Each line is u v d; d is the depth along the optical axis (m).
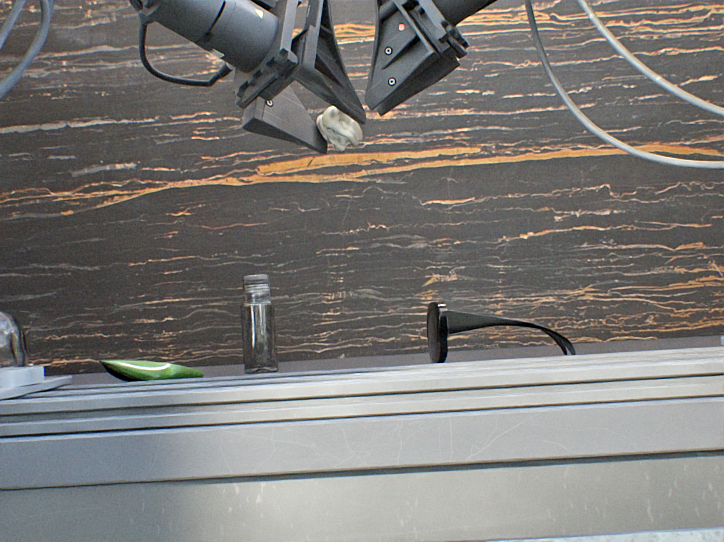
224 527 0.817
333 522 0.813
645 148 1.732
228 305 1.760
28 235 1.776
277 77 1.255
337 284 1.752
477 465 0.809
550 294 1.737
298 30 1.760
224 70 1.315
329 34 1.288
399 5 1.272
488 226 1.742
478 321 1.338
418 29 1.266
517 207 1.741
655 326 1.729
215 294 1.761
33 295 1.775
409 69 1.285
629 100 1.734
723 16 1.729
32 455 0.814
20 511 0.824
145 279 1.767
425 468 0.810
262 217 1.759
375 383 0.815
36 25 1.779
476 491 0.808
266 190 1.759
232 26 1.247
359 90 1.754
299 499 0.814
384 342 1.748
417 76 1.320
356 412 0.815
